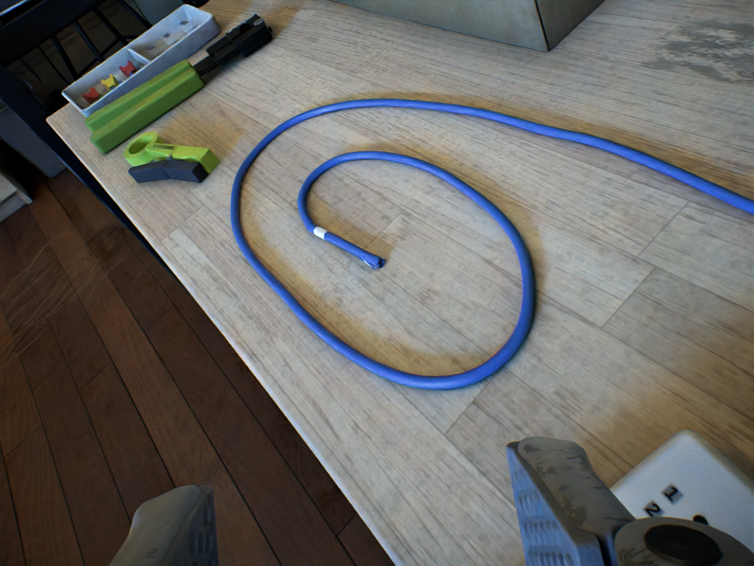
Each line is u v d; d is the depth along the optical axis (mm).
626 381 279
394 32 567
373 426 310
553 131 391
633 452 260
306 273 399
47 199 2256
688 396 266
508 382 298
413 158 426
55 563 1239
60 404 1517
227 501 1169
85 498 1307
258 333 381
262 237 441
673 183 338
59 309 1775
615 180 353
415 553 267
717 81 375
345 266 389
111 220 1991
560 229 345
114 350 1567
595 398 279
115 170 597
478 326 323
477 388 301
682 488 223
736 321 279
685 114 367
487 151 409
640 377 278
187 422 1325
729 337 276
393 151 449
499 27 476
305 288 390
